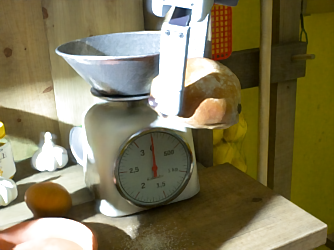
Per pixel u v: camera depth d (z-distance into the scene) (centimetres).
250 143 112.5
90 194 65.5
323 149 126.6
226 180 67.1
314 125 121.8
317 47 113.7
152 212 59.7
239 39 101.4
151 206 58.4
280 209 58.5
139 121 56.5
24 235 53.8
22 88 75.6
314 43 112.7
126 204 57.8
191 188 61.1
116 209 57.5
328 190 133.3
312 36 111.7
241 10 99.1
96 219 58.8
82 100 81.2
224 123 44.1
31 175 72.7
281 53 93.8
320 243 54.9
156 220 57.8
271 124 104.4
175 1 35.8
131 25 81.2
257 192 63.1
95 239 49.9
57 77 77.8
